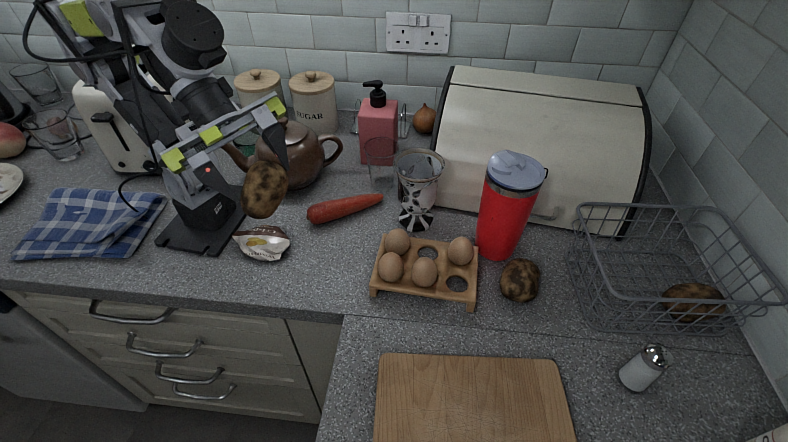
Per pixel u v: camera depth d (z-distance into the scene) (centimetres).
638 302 63.2
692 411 51.5
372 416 50.9
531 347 57.7
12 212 77.1
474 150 71.8
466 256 62.5
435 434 47.4
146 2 41.6
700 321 60.3
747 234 60.6
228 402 117.1
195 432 132.1
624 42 85.6
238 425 133.7
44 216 74.2
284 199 80.1
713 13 72.3
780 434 40.0
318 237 72.8
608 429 49.9
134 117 59.7
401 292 61.2
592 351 57.3
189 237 71.3
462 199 75.5
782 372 53.0
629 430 49.9
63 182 83.6
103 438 130.7
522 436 47.3
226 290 64.5
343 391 53.1
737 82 65.2
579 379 54.4
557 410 49.4
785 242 54.2
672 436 49.4
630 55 87.4
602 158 67.9
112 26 43.7
